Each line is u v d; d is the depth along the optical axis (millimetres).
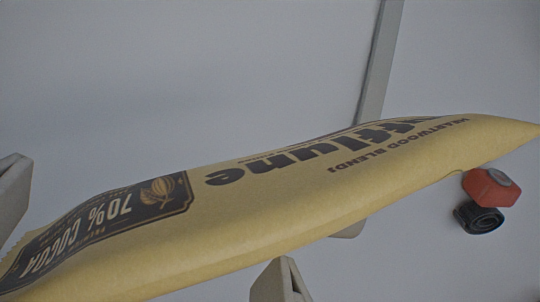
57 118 270
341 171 77
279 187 76
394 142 85
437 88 372
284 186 76
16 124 260
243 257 63
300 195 71
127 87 283
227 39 300
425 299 421
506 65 399
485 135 85
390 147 83
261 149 325
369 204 72
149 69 285
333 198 69
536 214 465
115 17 270
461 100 385
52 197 278
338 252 368
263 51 311
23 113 260
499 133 86
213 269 61
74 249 67
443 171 79
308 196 70
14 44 250
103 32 270
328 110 338
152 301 318
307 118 333
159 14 280
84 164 282
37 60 257
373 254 383
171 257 59
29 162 61
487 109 399
